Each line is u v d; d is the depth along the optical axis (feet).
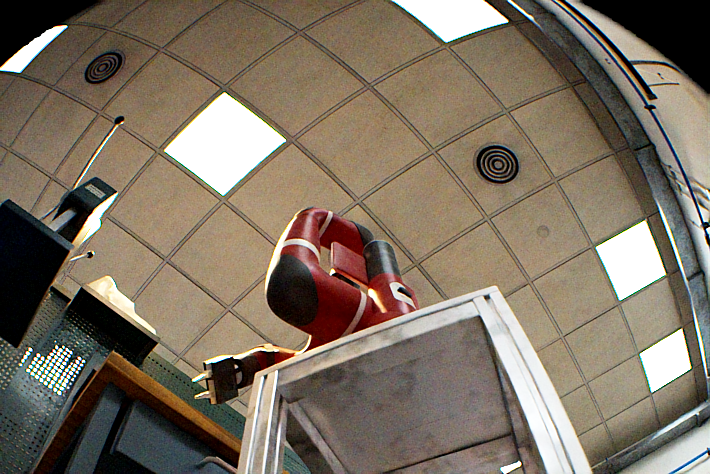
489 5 3.948
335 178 7.975
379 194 8.247
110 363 2.348
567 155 6.984
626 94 4.555
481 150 7.238
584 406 12.625
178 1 3.703
